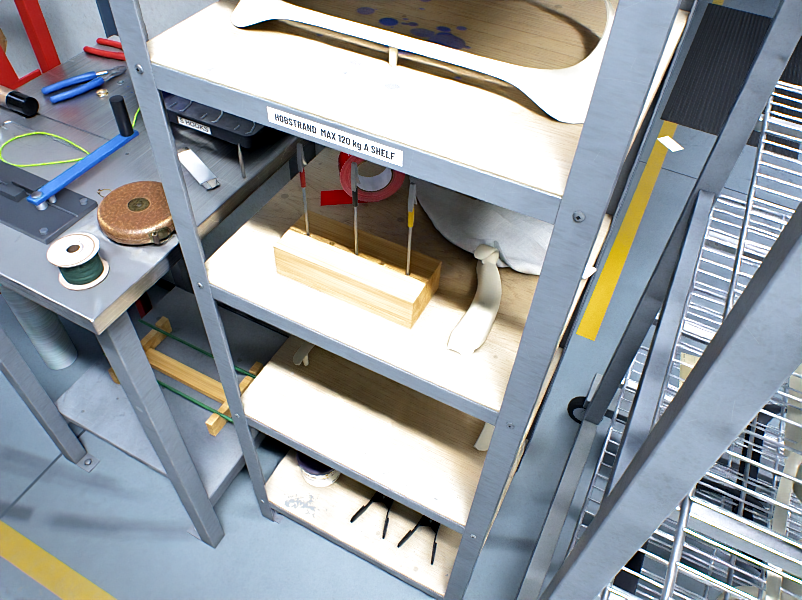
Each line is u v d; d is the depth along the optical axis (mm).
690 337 1263
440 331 860
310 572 1466
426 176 580
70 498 1562
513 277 934
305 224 914
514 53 689
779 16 822
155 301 2007
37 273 851
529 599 1289
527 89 596
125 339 917
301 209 1020
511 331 864
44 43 1216
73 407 1509
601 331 1991
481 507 966
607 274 2162
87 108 1125
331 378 1234
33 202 904
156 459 1428
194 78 638
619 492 541
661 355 796
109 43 1272
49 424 1476
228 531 1523
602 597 682
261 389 1211
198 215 941
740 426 407
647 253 2241
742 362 373
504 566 1491
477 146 567
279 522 1539
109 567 1454
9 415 1711
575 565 644
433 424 1173
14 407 1729
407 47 631
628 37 416
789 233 328
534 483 1637
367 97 617
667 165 2607
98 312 809
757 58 868
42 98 1144
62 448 1563
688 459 453
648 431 721
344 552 1500
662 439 453
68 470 1611
